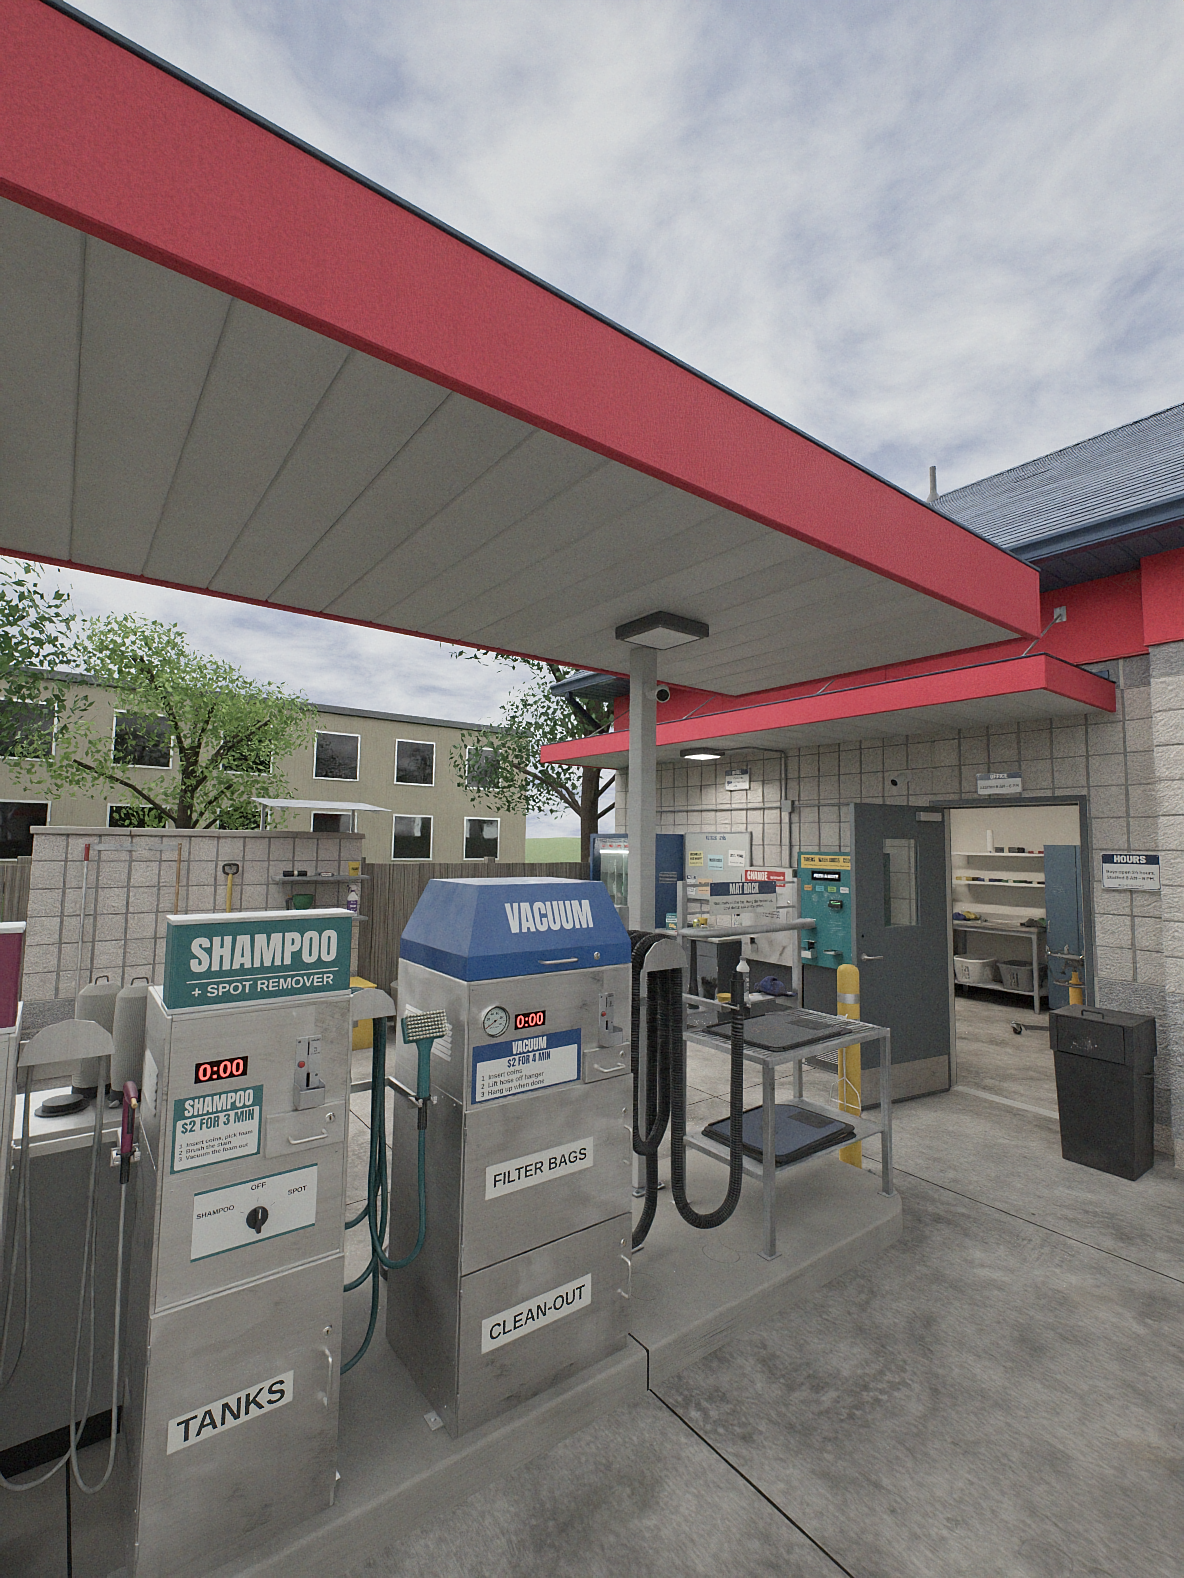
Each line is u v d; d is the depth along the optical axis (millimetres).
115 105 1139
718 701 7108
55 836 5189
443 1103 2083
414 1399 2057
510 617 3094
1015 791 4838
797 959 3781
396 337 1410
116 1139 1701
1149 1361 2425
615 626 3200
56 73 1093
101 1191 1922
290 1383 1670
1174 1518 1857
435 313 1465
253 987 1700
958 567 2792
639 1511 1850
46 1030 1561
